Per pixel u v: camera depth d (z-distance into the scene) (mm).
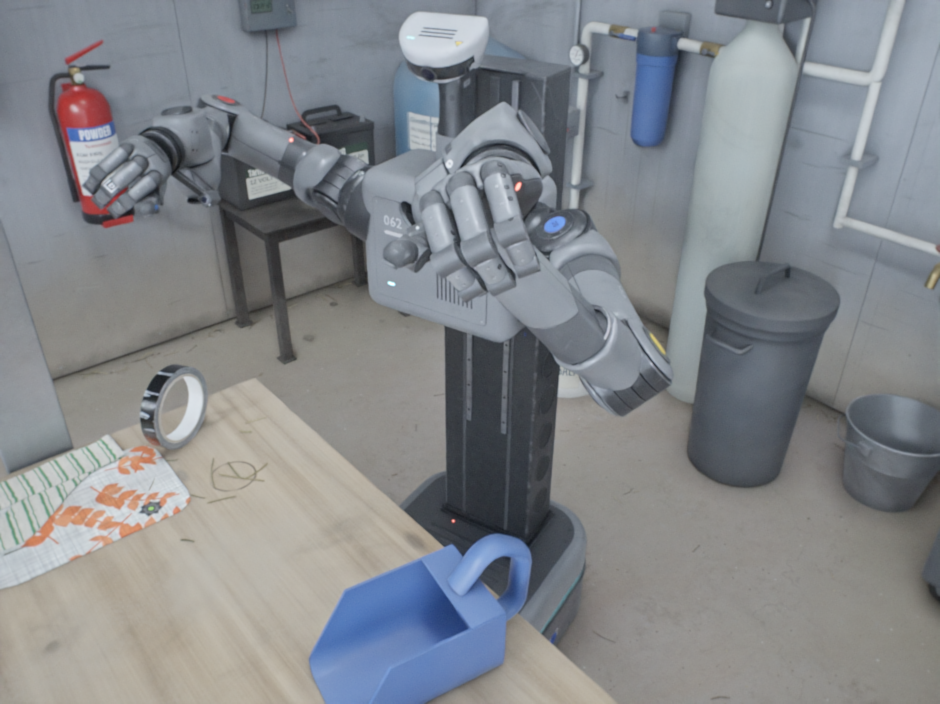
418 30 1127
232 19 2620
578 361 831
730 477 2266
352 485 1001
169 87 2578
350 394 2669
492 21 3177
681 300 2494
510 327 1274
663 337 2986
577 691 757
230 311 3061
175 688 758
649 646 1829
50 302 2611
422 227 542
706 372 2188
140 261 2751
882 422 2301
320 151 1387
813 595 1955
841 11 2164
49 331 2647
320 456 1048
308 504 971
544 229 1151
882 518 2181
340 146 2845
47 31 2296
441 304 1306
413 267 513
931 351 2286
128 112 2528
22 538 917
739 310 1996
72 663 781
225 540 921
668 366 912
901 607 1925
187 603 844
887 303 2337
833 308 2003
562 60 2969
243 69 2711
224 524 942
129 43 2449
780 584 1984
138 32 2453
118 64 2453
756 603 1934
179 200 2752
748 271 2158
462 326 1306
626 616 1900
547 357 1540
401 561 894
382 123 3160
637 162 2863
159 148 1059
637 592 1962
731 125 2156
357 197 1310
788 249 2523
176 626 819
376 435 2483
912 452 2277
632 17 2675
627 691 1731
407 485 2289
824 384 2587
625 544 2097
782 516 2186
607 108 2884
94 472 1017
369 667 775
